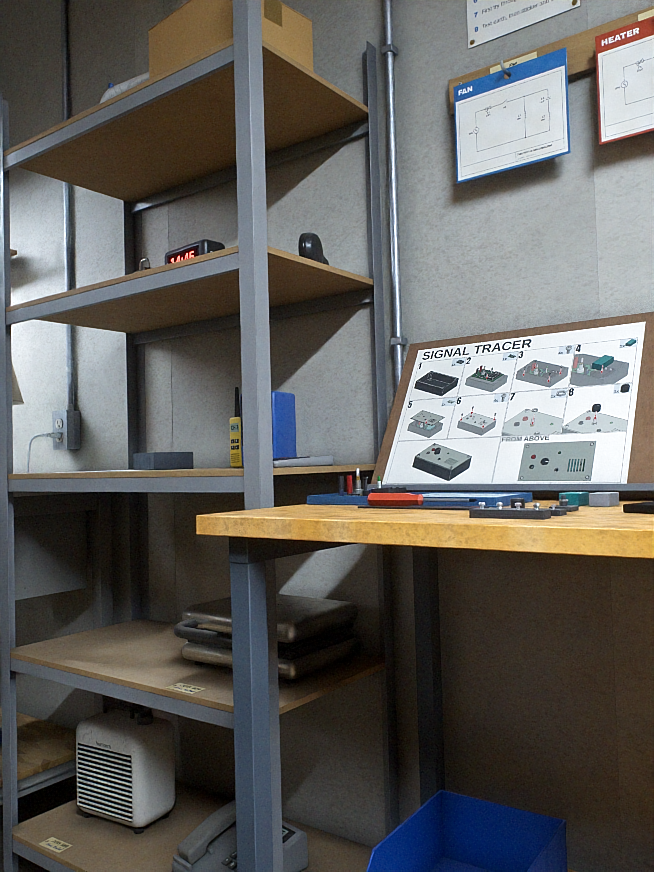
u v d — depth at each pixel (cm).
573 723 131.9
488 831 128.0
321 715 165.2
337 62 164.6
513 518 83.2
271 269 139.4
